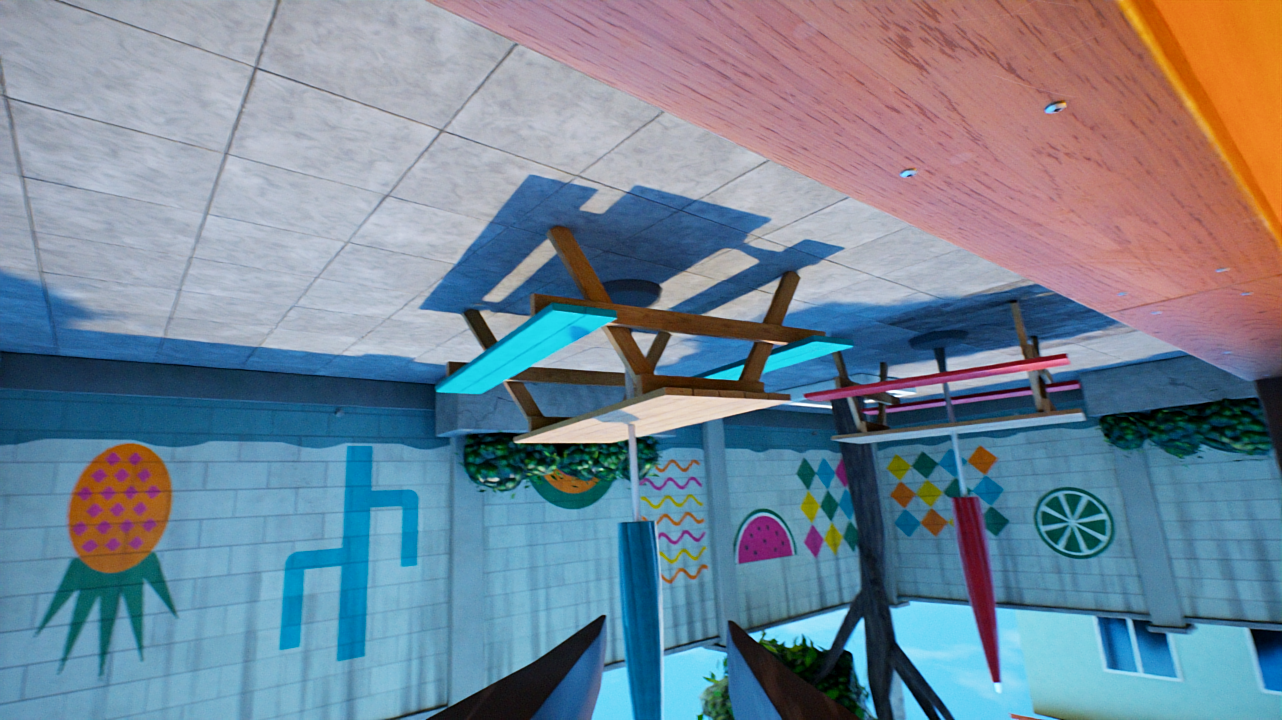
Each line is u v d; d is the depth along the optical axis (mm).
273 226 2556
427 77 1745
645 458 6359
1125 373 6941
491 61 1698
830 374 6444
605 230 2777
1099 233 471
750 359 3123
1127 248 506
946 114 309
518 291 3481
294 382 5024
